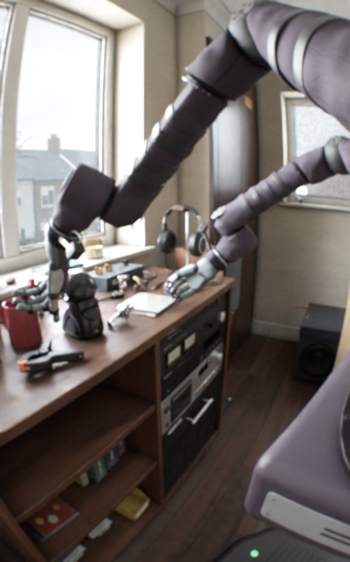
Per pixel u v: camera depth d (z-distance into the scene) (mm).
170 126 386
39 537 538
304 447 197
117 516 887
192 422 1006
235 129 1787
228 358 2214
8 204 1029
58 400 486
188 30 1395
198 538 881
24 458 573
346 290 2172
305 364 1874
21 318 627
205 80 336
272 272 2463
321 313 2002
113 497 719
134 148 1400
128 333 737
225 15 1437
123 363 638
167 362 842
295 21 182
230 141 1733
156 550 828
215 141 1549
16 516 413
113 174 1496
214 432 1356
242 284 2236
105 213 484
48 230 494
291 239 2319
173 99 1528
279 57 214
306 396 1742
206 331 1065
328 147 617
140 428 869
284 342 2470
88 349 656
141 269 1193
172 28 1396
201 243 1119
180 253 1503
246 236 810
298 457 188
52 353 584
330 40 149
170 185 1628
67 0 893
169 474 992
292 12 187
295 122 2212
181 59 1475
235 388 1896
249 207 756
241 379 1992
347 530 134
